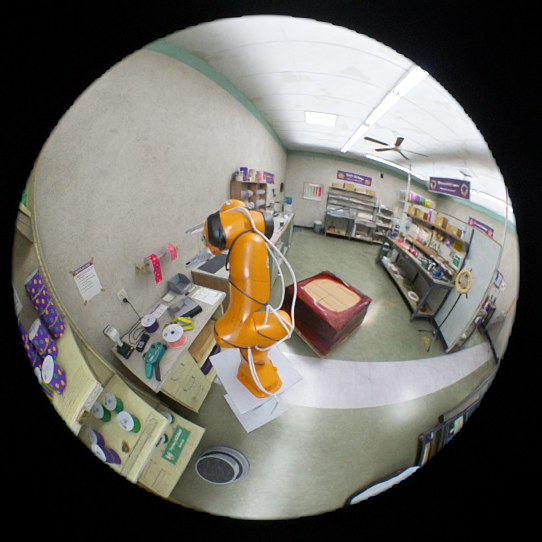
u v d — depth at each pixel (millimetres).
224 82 862
